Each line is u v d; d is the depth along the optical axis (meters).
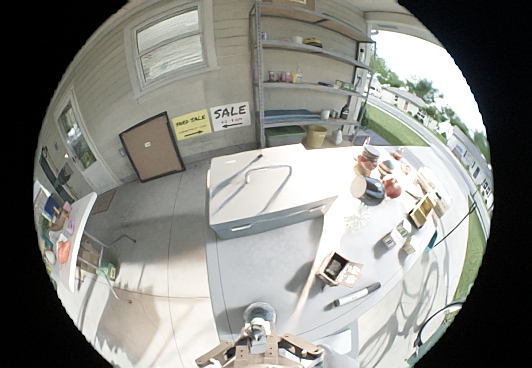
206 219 0.360
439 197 0.236
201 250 0.989
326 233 0.321
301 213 0.304
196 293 0.752
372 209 0.356
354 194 0.337
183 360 0.324
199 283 0.807
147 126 1.168
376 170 0.484
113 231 1.008
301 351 0.069
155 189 1.469
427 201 0.272
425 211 0.276
